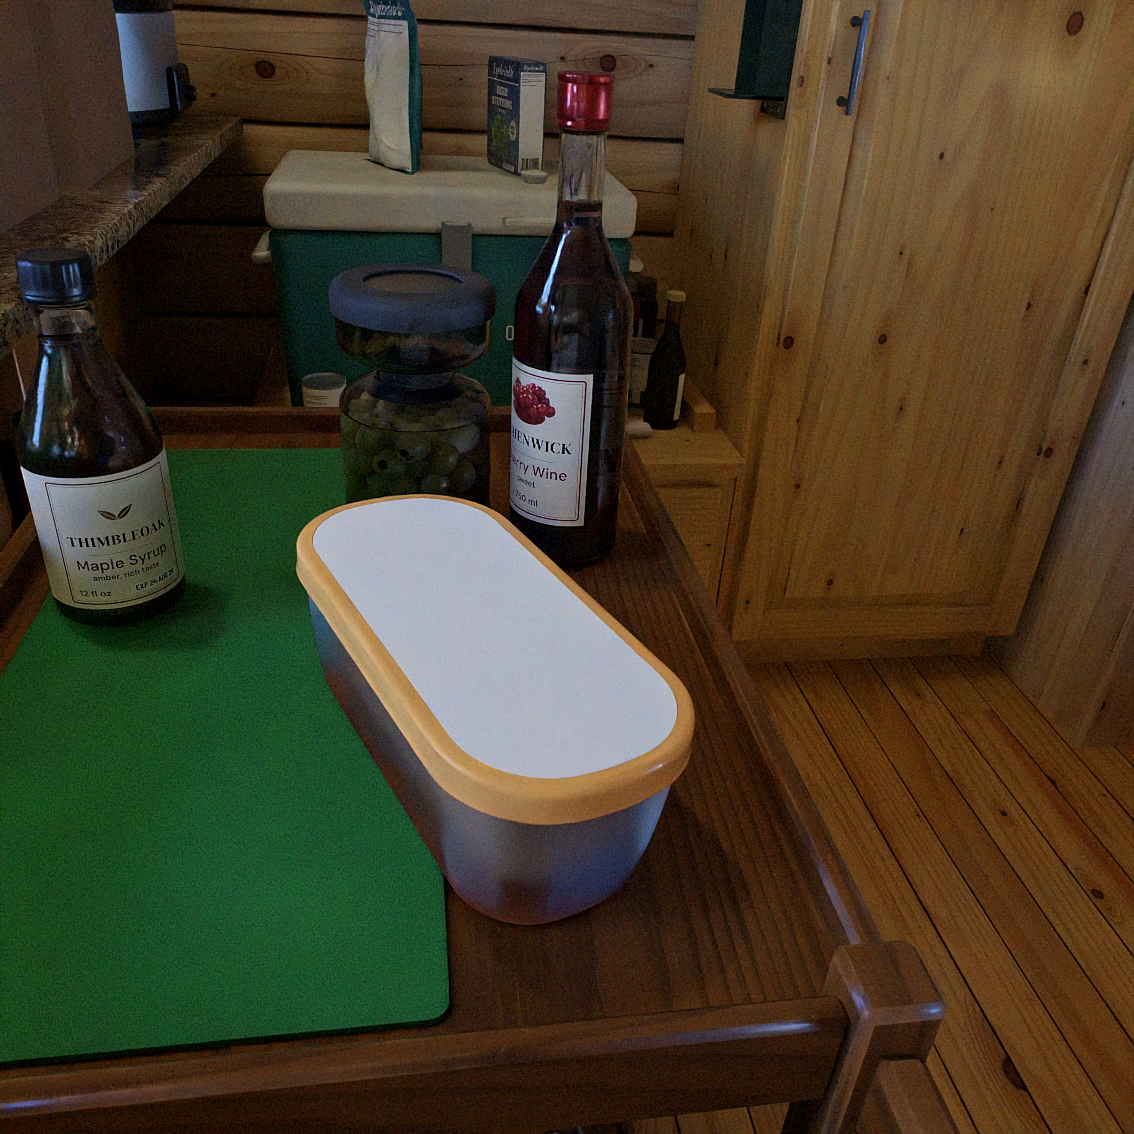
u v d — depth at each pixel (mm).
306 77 1756
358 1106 337
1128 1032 1284
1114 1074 1232
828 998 363
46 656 541
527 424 617
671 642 594
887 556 1749
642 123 1888
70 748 479
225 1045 354
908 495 1688
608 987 385
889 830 1577
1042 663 1878
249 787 463
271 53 1731
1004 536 1779
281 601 602
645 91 1851
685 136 1889
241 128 1762
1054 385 1635
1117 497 1665
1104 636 1705
